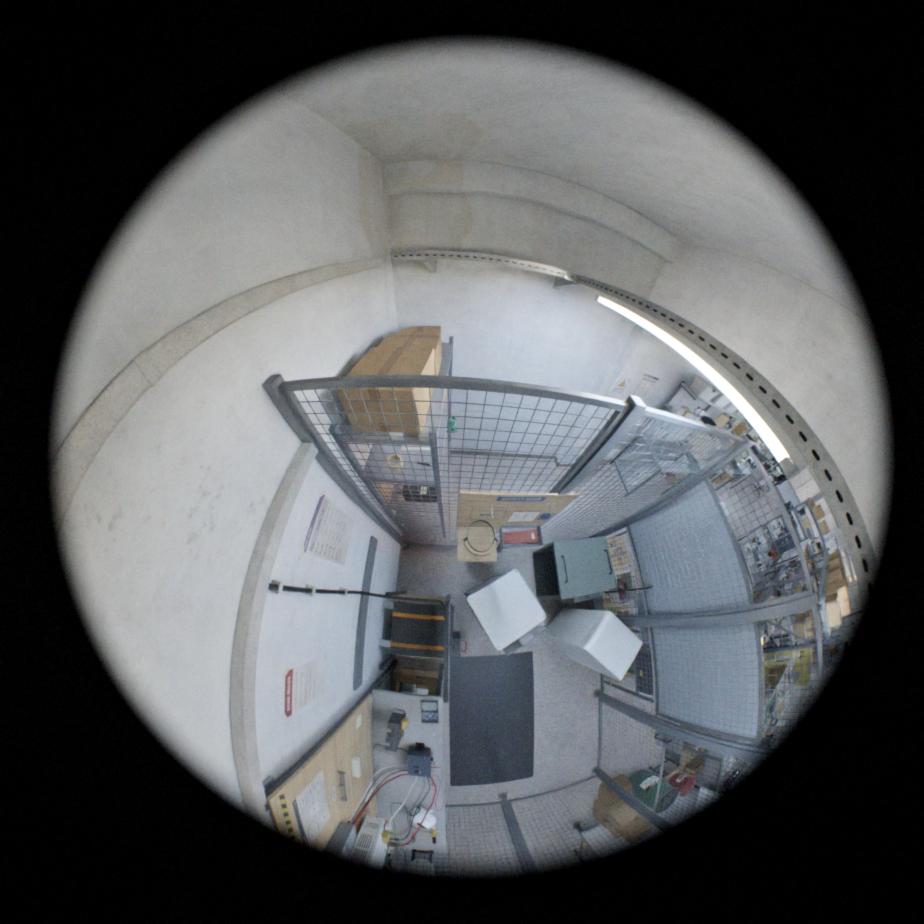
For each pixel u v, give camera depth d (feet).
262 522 1.386
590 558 5.333
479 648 5.185
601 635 3.428
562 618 5.320
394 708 2.389
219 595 0.735
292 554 1.766
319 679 1.519
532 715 3.620
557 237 2.989
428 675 4.137
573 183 1.722
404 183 1.869
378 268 3.026
